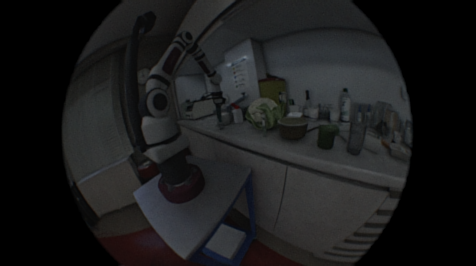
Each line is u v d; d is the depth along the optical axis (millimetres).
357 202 156
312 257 310
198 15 434
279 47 691
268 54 794
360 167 153
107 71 554
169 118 252
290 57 670
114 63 604
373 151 159
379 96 222
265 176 492
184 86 1499
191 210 238
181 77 1430
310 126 512
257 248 593
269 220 595
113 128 819
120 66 712
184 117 1525
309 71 611
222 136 608
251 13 356
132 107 230
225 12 331
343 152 239
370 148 174
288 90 806
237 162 638
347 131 360
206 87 1749
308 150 309
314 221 317
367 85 288
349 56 313
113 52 471
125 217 666
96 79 402
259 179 534
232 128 679
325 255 218
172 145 251
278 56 739
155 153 207
